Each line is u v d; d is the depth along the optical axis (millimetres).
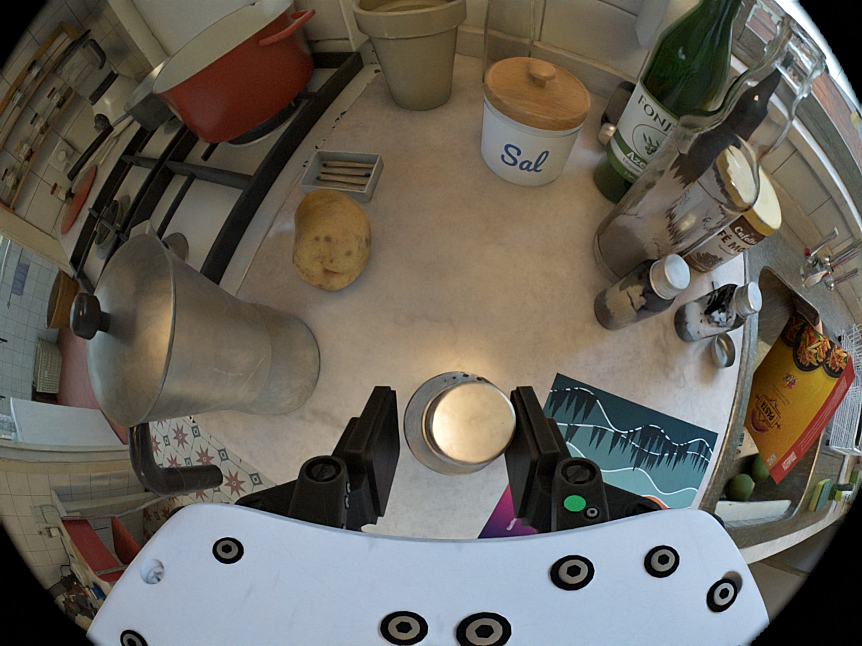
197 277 137
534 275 278
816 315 167
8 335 744
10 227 250
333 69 410
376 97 360
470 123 333
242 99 277
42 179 349
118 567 354
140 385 92
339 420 260
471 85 353
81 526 364
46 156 331
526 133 230
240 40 326
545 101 212
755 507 175
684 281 156
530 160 261
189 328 115
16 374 819
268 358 195
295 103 388
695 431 217
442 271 287
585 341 258
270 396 209
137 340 94
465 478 237
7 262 690
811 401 141
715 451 204
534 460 70
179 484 110
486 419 85
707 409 221
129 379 91
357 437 79
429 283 285
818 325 171
